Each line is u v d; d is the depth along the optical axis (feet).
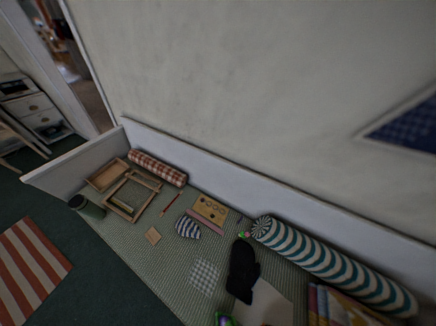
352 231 1.406
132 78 1.871
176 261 1.894
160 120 2.152
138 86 1.911
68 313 2.494
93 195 2.597
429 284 1.317
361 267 1.469
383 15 0.638
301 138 1.186
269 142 1.376
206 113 1.570
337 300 1.396
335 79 0.852
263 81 1.066
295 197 1.527
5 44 3.836
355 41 0.724
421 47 0.638
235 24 0.939
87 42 1.894
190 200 2.551
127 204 2.476
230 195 2.278
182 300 1.631
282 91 1.041
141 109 2.242
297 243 1.621
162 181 2.848
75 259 3.061
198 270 1.826
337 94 0.890
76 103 4.452
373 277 1.400
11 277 2.818
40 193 4.213
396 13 0.619
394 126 0.819
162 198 2.571
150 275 1.787
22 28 2.891
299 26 0.794
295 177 1.477
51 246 3.215
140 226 2.213
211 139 1.803
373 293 1.366
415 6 0.587
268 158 1.507
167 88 1.646
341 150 1.081
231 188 2.123
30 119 4.766
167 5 1.086
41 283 2.761
